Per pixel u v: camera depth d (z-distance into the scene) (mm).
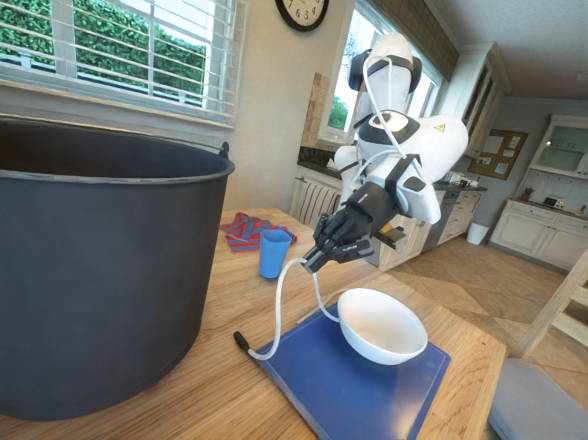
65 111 891
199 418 266
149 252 211
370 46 1941
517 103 3905
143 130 1088
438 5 2093
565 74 2759
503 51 2592
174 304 262
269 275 540
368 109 812
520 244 3674
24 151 303
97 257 185
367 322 447
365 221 367
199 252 270
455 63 2724
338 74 1707
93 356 219
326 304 503
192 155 393
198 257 272
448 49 2504
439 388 367
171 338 281
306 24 1403
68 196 160
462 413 336
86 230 173
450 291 2240
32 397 218
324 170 1591
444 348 452
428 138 376
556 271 3454
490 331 1782
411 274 2403
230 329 391
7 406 229
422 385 359
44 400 222
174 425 255
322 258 368
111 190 172
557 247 3380
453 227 3381
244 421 273
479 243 4036
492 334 1753
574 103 3434
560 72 2742
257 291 495
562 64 2561
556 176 3631
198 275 286
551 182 3675
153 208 198
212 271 526
